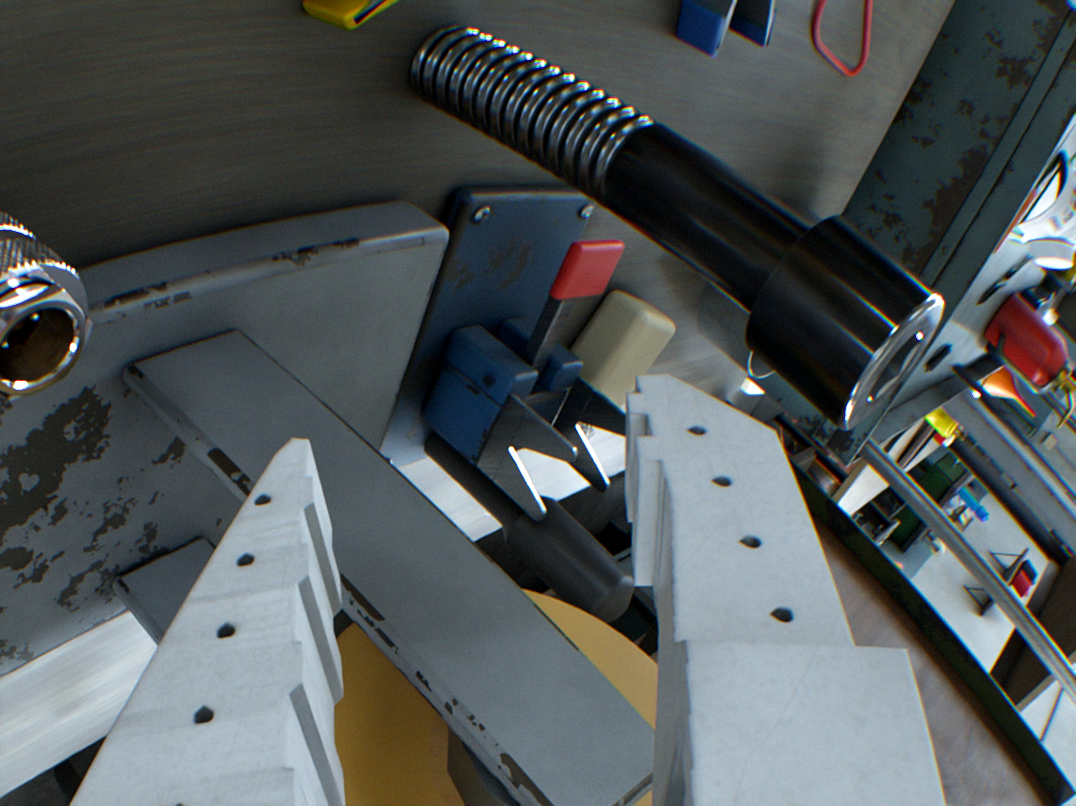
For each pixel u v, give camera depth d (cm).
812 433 60.0
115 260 18.1
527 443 28.2
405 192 22.3
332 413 19.0
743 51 23.4
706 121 26.4
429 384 30.1
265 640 8.4
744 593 7.5
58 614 24.5
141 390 18.6
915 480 490.5
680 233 16.0
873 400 15.9
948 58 32.9
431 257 22.2
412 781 16.9
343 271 20.6
